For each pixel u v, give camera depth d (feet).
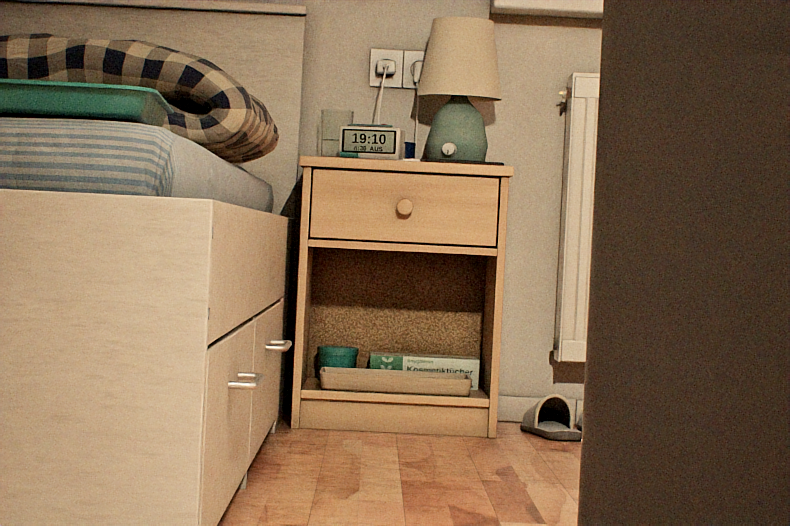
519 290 13.439
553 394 12.596
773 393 1.796
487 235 12.217
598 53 13.422
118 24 13.246
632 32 1.978
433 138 12.855
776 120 1.804
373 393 12.233
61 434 6.565
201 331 6.565
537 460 11.092
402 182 12.206
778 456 1.788
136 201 6.557
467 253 12.224
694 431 1.882
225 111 9.310
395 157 12.450
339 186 12.203
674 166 1.919
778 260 1.796
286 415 13.079
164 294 6.562
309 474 9.922
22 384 6.561
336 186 12.202
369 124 12.511
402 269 13.336
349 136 12.509
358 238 12.209
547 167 13.429
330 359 12.998
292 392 12.222
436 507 8.928
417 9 13.404
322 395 12.226
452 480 9.969
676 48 1.922
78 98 6.770
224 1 13.170
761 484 1.805
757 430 1.811
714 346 1.863
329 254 13.329
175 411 6.568
